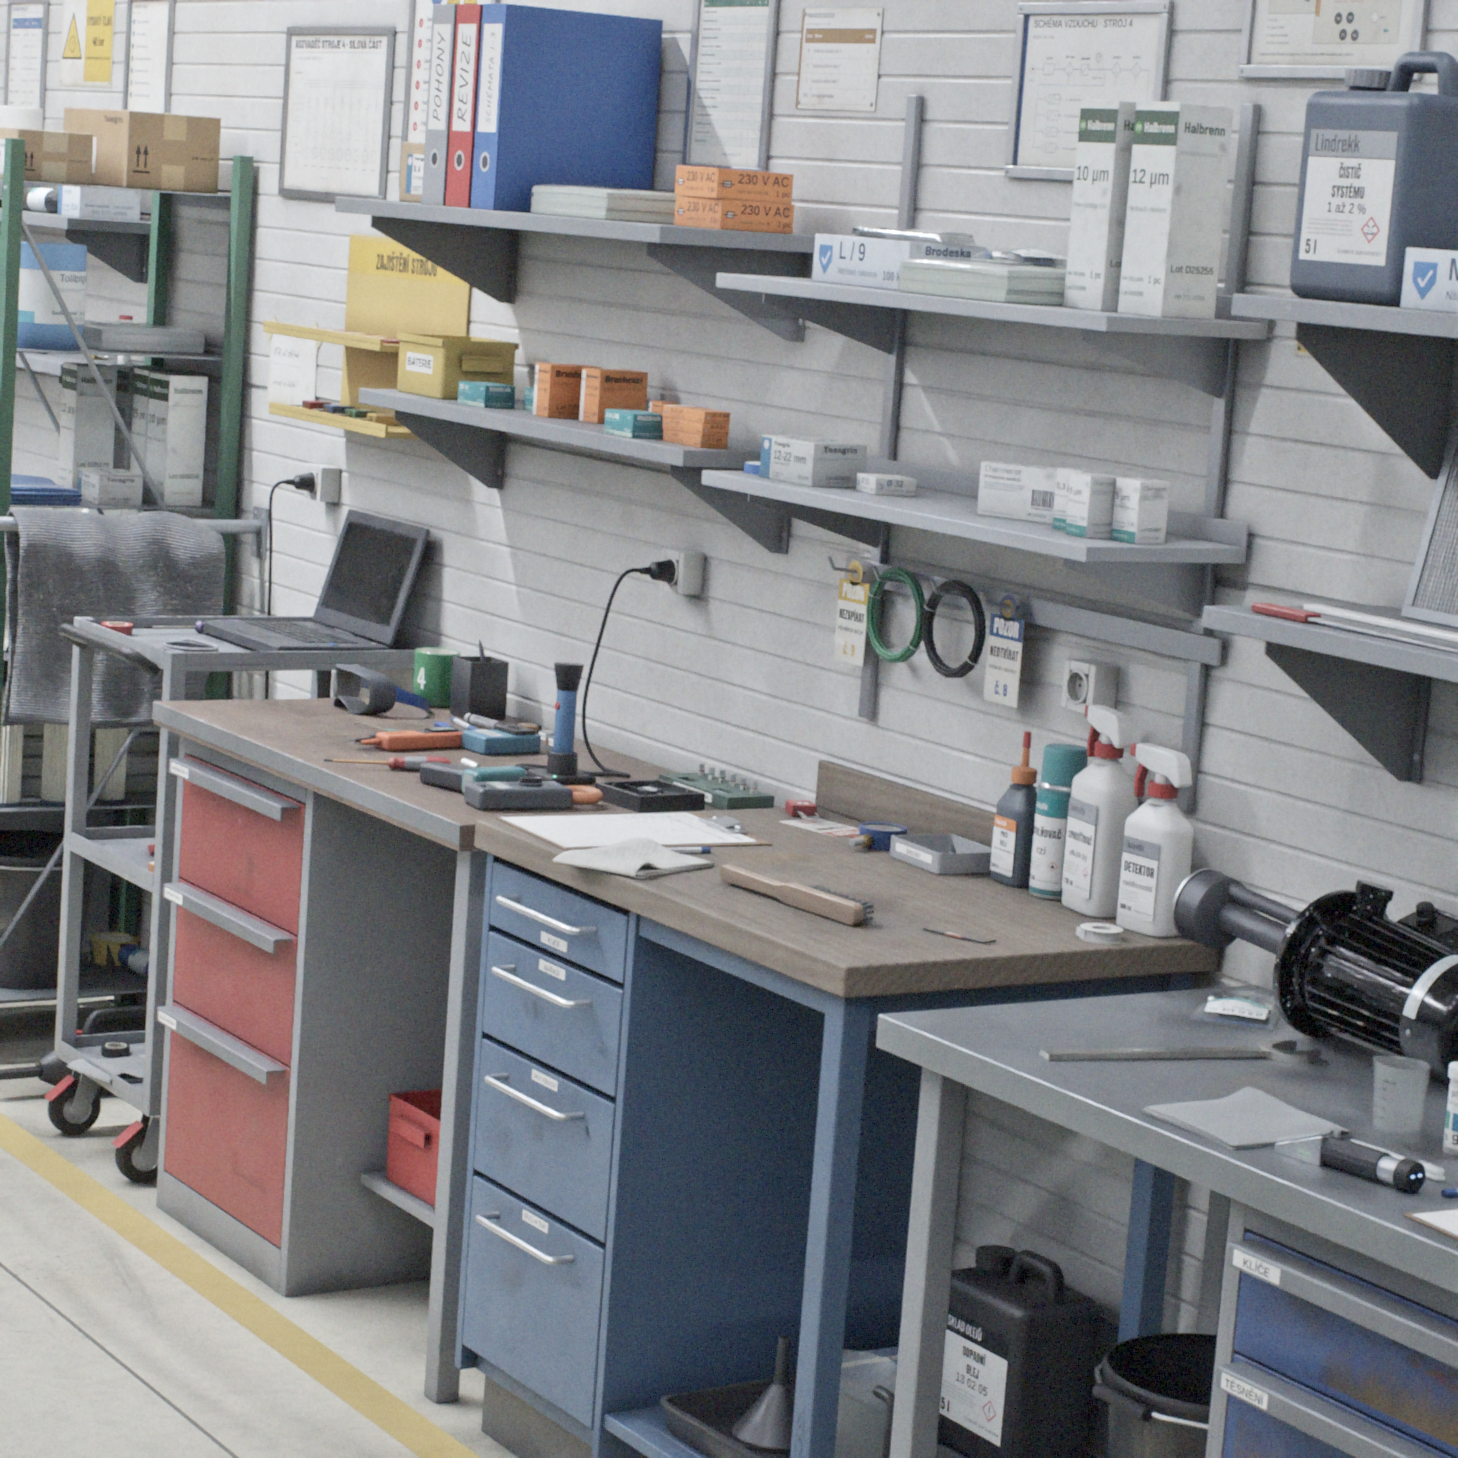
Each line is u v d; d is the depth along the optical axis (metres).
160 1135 5.941
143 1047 6.443
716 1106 4.644
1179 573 4.392
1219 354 4.368
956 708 4.893
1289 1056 3.940
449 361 5.761
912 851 4.751
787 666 5.252
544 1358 4.750
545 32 5.391
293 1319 5.432
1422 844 4.111
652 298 5.562
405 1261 5.643
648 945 4.543
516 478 5.953
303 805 5.442
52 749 6.850
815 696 5.189
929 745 4.949
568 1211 4.687
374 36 6.361
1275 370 4.313
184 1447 4.858
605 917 4.589
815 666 5.191
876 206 5.036
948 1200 4.035
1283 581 4.308
